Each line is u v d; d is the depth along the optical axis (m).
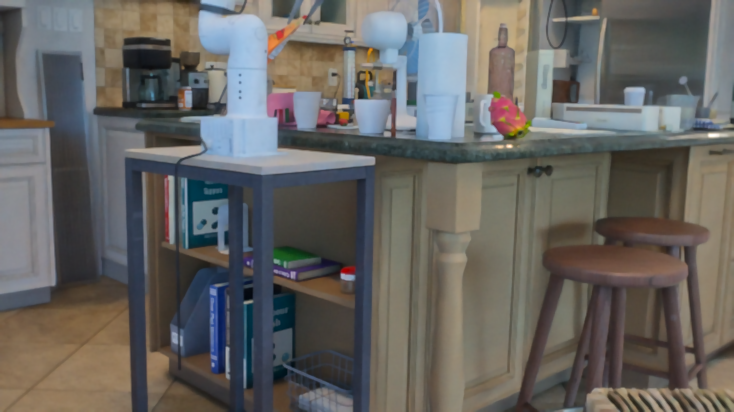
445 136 1.571
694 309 2.173
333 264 2.083
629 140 1.962
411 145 1.554
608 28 4.525
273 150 1.501
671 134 2.178
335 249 2.134
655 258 1.684
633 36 4.415
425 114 1.654
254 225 1.296
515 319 2.209
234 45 1.458
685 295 2.424
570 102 3.097
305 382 2.260
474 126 1.884
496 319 2.136
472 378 2.087
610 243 2.105
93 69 3.835
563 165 2.293
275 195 2.319
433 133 1.572
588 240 2.464
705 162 2.408
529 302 2.247
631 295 2.499
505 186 2.088
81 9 3.753
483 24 4.801
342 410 1.973
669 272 1.542
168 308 2.541
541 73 2.462
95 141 3.889
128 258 1.583
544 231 2.279
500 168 2.059
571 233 2.380
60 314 3.270
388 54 1.966
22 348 2.829
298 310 2.285
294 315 2.296
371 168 1.490
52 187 3.654
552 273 1.728
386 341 1.817
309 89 4.858
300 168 1.337
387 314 1.807
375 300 1.764
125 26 3.921
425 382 1.935
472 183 1.531
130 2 3.924
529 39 4.887
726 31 4.189
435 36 1.619
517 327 2.218
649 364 2.476
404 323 1.850
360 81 4.644
